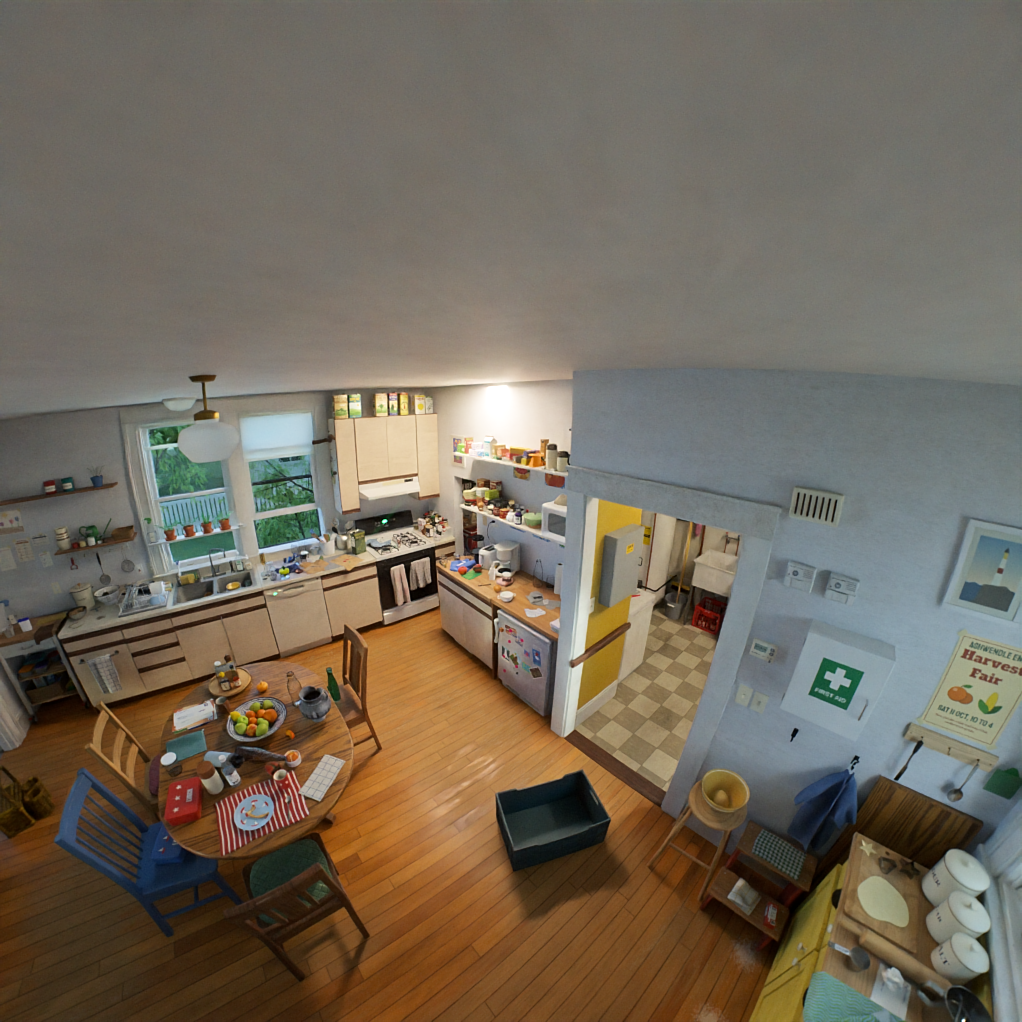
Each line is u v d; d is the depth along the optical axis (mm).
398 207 289
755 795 1545
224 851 1126
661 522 4346
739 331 741
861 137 139
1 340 394
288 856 1340
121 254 267
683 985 1054
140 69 98
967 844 766
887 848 912
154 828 1313
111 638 2384
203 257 323
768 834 1406
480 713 3012
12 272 227
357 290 533
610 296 584
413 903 1500
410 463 4432
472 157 220
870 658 1052
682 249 362
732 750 1649
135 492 2808
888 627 1077
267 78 125
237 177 204
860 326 526
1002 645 764
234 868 1512
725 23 97
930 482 930
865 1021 473
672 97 148
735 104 143
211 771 1372
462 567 3671
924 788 936
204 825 1216
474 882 1638
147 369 993
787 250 314
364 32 110
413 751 2583
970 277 250
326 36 108
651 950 1229
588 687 2825
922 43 76
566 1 98
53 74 83
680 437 1701
